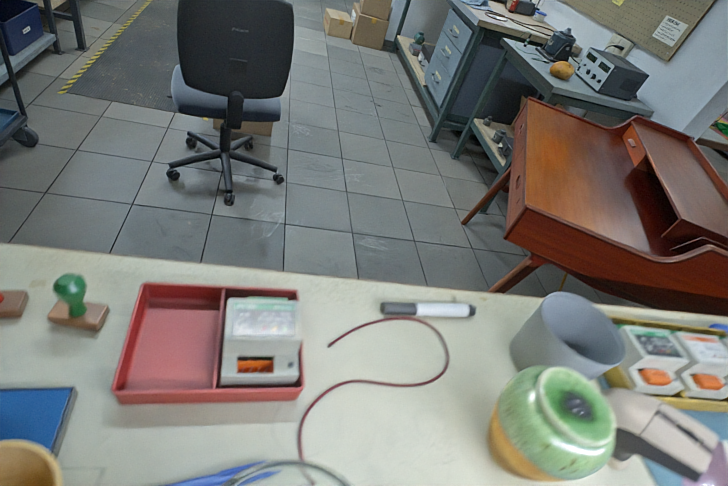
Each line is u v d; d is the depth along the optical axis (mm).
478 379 485
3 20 2339
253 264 1706
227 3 1338
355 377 445
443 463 402
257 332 383
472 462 411
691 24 1899
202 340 427
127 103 2322
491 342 532
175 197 1876
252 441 372
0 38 1576
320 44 3877
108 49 2723
